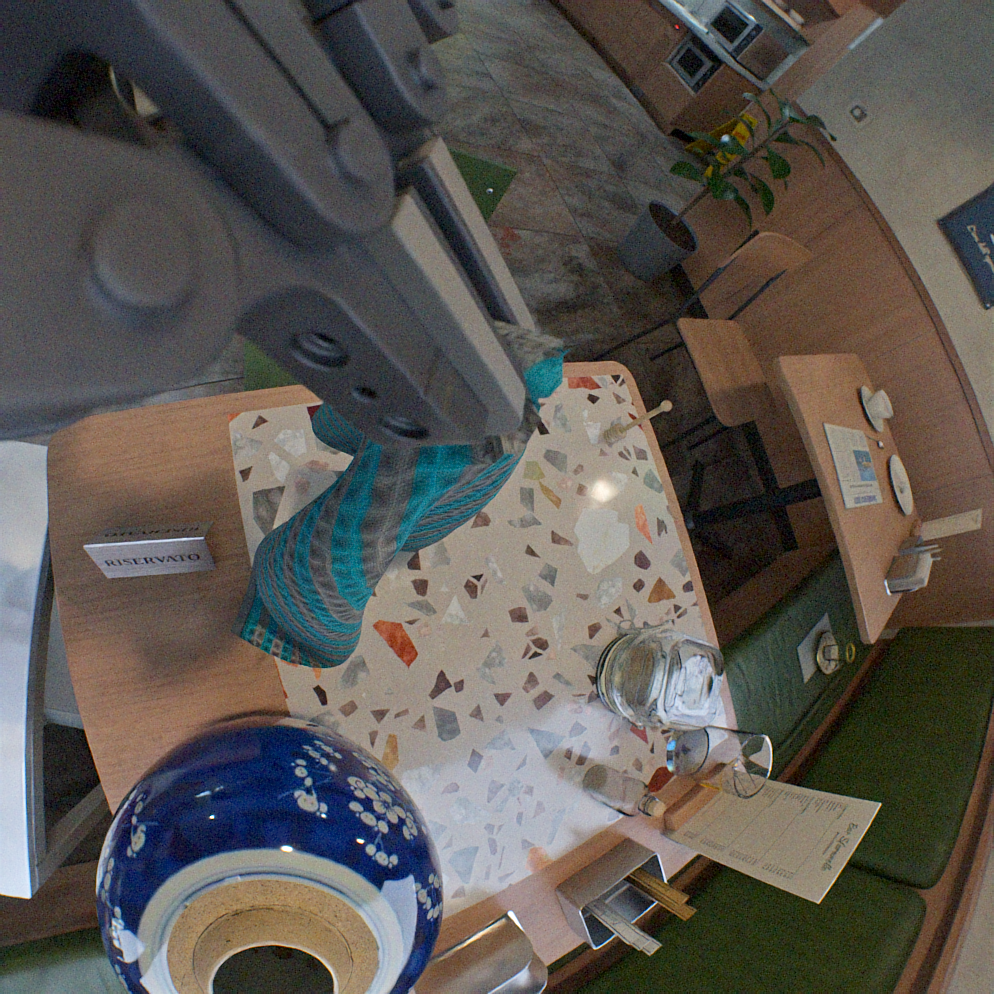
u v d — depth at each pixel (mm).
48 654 546
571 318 1671
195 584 319
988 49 617
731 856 328
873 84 984
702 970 451
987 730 643
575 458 516
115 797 233
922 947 318
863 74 996
